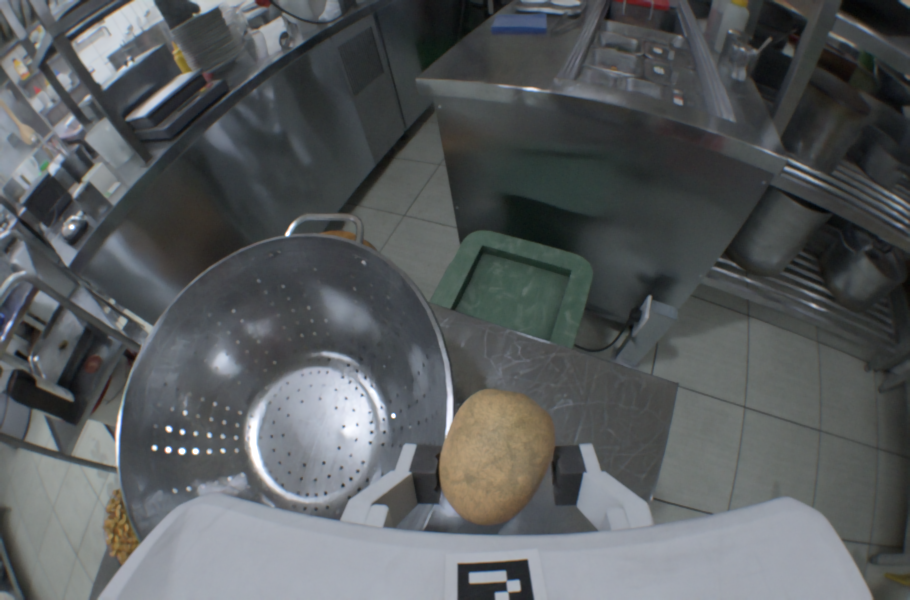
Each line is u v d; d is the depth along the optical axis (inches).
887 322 31.96
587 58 30.60
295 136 45.78
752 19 25.29
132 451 7.97
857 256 29.74
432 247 59.32
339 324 12.35
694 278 30.82
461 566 2.72
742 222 22.95
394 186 69.03
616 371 11.87
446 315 14.00
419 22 60.54
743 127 18.56
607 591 2.27
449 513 10.23
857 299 31.65
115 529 8.63
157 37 55.62
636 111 20.35
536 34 28.96
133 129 34.02
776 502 2.60
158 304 33.71
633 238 30.72
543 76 23.54
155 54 31.93
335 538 3.04
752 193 20.49
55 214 28.74
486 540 3.03
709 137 18.95
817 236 41.40
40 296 48.44
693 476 35.46
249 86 35.28
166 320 10.08
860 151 23.39
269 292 12.02
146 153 27.88
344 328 12.33
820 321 34.47
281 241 10.86
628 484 9.83
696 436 37.92
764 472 33.17
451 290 32.06
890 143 21.29
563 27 28.74
